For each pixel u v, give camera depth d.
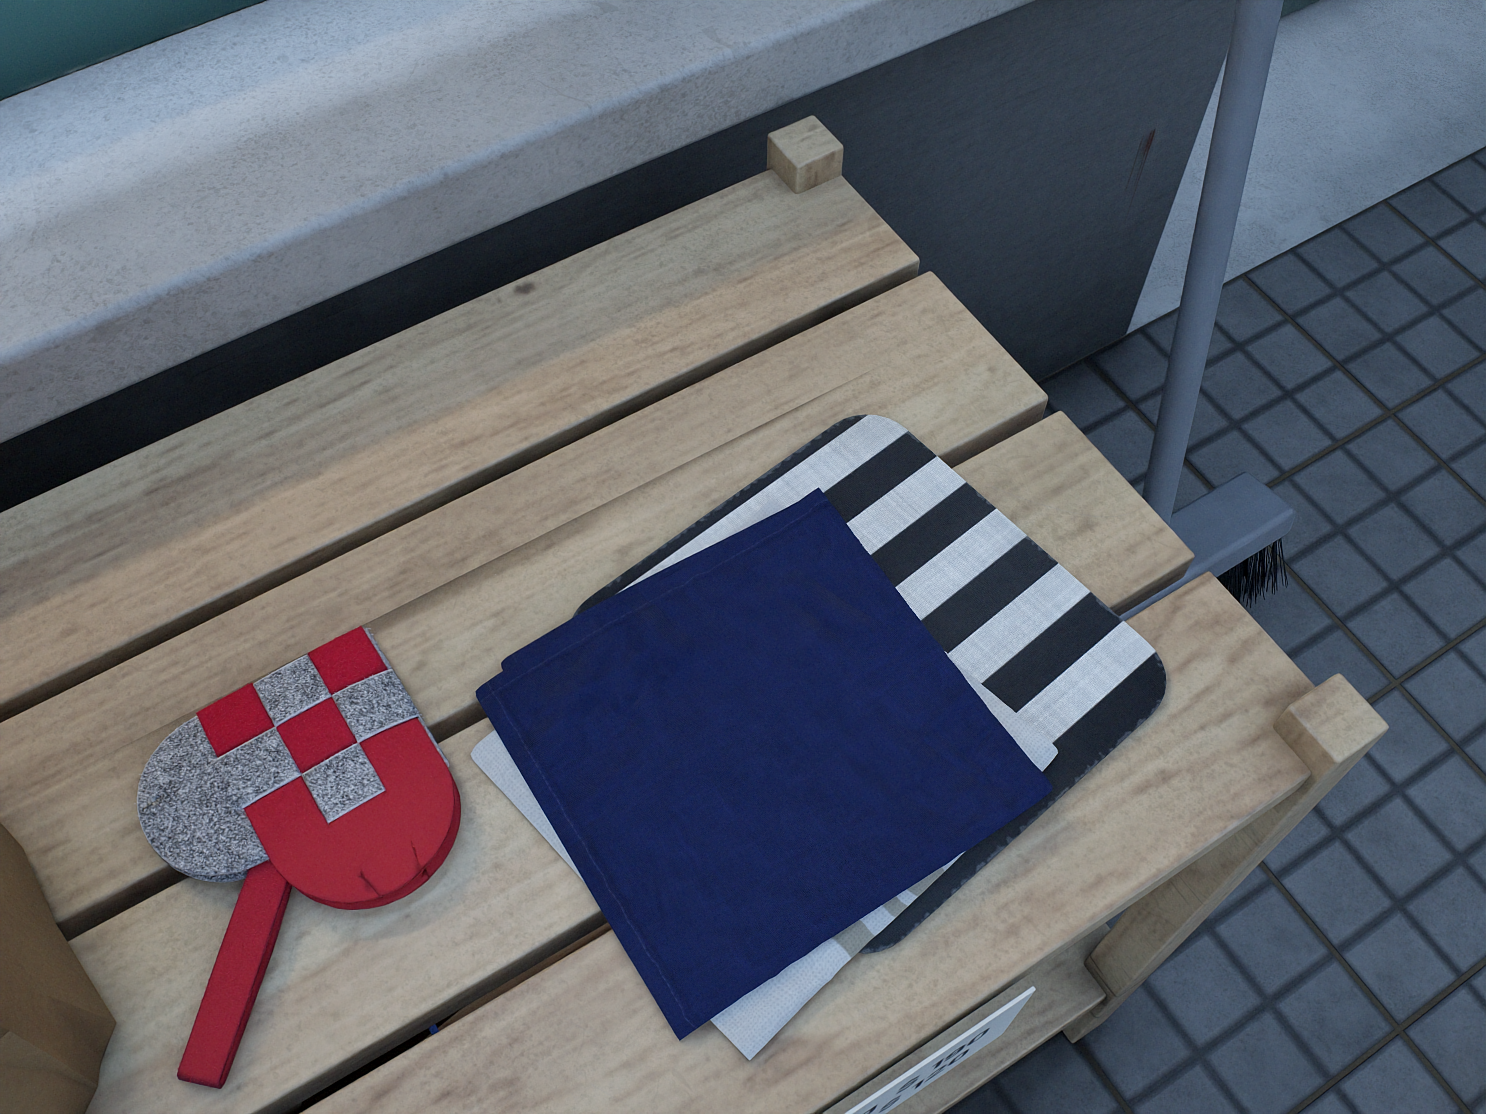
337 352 0.763
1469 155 1.445
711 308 0.690
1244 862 0.644
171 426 0.735
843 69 0.739
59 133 0.656
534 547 0.617
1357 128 1.462
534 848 0.544
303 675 0.571
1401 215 1.396
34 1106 0.444
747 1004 0.508
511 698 0.569
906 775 0.548
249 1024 0.507
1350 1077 0.954
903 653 0.576
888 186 0.927
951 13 0.752
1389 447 1.241
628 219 0.812
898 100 0.865
